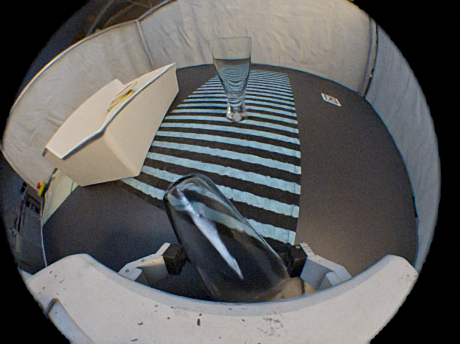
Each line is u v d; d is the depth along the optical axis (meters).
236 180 0.166
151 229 0.149
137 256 0.131
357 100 0.293
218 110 0.266
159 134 0.250
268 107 0.252
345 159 0.162
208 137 0.219
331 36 0.202
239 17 0.331
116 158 0.147
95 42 0.248
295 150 0.179
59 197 0.223
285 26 0.293
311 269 0.053
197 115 0.266
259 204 0.145
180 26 0.441
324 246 0.108
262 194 0.151
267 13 0.259
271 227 0.129
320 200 0.138
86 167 0.154
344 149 0.173
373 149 0.161
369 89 0.254
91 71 0.379
